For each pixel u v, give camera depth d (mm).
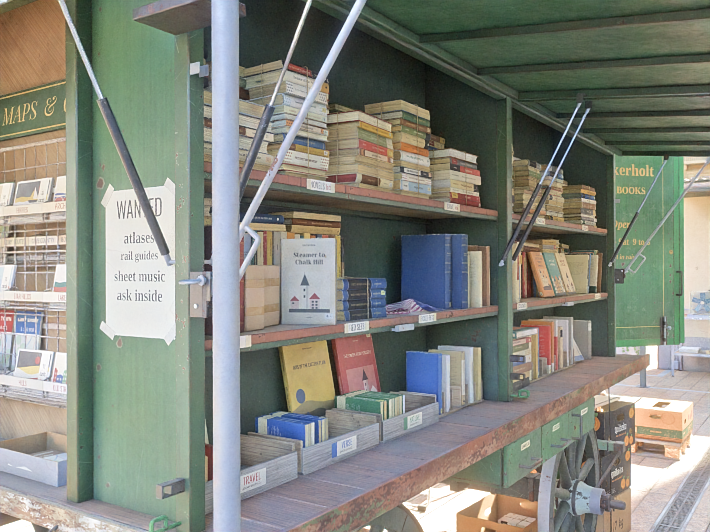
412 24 1797
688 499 4736
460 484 3352
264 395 1941
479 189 2600
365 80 2376
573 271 3700
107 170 1461
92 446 1486
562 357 3317
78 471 1459
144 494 1397
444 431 2092
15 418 1995
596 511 3377
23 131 1951
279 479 1577
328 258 1709
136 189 1259
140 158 1403
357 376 2249
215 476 1088
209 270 1441
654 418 5836
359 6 1078
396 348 2537
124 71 1431
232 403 1086
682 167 4283
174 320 1347
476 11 1651
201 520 1292
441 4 1621
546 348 3166
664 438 5757
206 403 1760
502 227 2549
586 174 3892
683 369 10611
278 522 1345
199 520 1288
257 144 1271
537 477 3569
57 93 1862
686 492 4890
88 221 1481
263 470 1532
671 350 10079
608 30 1711
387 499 1559
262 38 1942
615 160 4157
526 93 2485
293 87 1639
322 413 2065
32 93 1927
